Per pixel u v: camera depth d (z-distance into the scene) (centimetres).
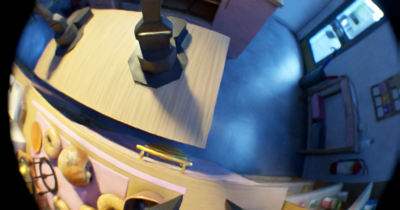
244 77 148.2
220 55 49.3
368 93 66.0
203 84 43.9
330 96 129.0
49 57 27.4
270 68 165.7
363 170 48.5
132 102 36.2
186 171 39.7
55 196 10.5
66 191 13.5
